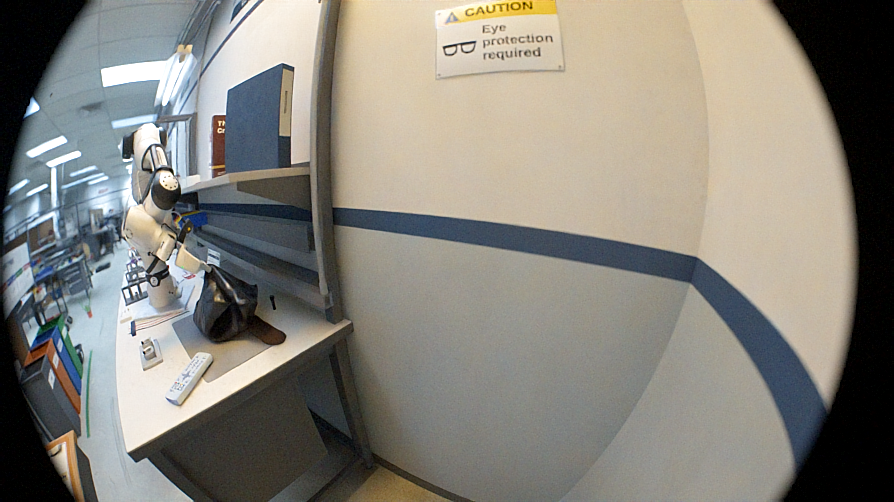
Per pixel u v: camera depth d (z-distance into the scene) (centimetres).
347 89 56.8
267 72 50.7
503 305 52.1
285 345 63.5
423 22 42.4
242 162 61.1
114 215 599.5
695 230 29.4
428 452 81.2
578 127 36.2
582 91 33.8
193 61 52.6
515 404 56.9
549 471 56.9
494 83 40.7
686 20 16.3
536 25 32.8
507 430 60.3
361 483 94.0
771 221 10.5
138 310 64.1
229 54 88.8
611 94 31.3
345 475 86.8
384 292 67.8
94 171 334.0
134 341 47.2
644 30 22.9
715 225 24.2
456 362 62.2
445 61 43.4
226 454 44.4
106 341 124.3
